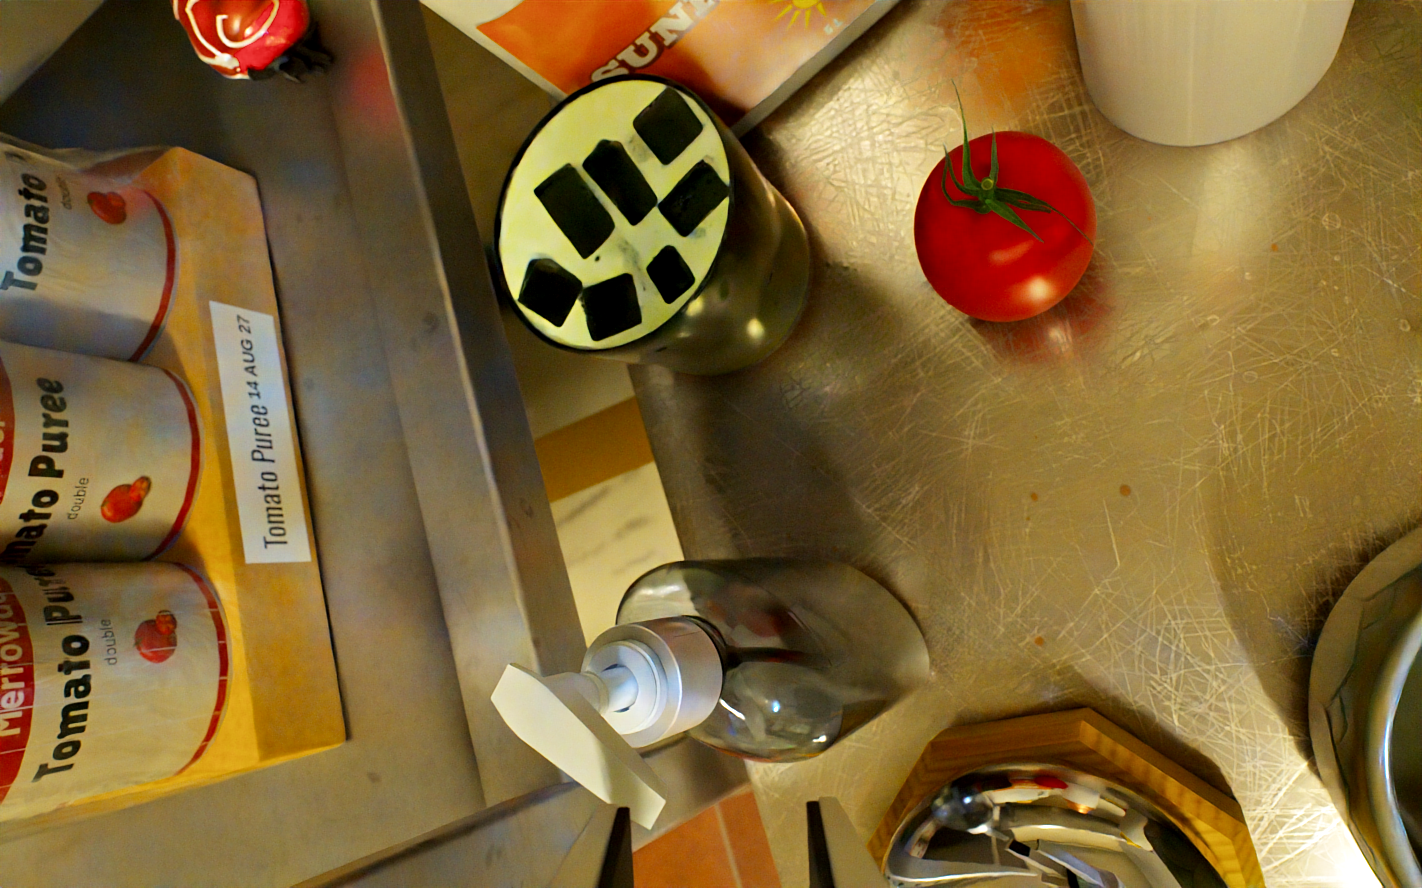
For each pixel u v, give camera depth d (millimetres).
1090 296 292
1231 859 235
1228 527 267
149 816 360
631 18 274
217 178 349
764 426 340
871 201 330
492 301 337
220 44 329
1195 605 269
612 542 597
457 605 297
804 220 342
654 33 283
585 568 605
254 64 339
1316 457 259
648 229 271
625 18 273
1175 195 283
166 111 406
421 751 298
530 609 287
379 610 313
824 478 327
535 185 294
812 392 333
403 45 352
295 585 315
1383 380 254
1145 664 274
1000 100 312
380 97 340
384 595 313
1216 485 270
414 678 302
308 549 325
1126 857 225
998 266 239
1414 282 253
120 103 424
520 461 313
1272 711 258
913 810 260
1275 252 269
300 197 356
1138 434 281
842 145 338
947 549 304
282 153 364
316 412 339
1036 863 231
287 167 362
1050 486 291
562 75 288
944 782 260
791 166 346
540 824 251
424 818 294
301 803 321
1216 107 256
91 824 377
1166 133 277
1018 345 300
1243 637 263
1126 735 268
